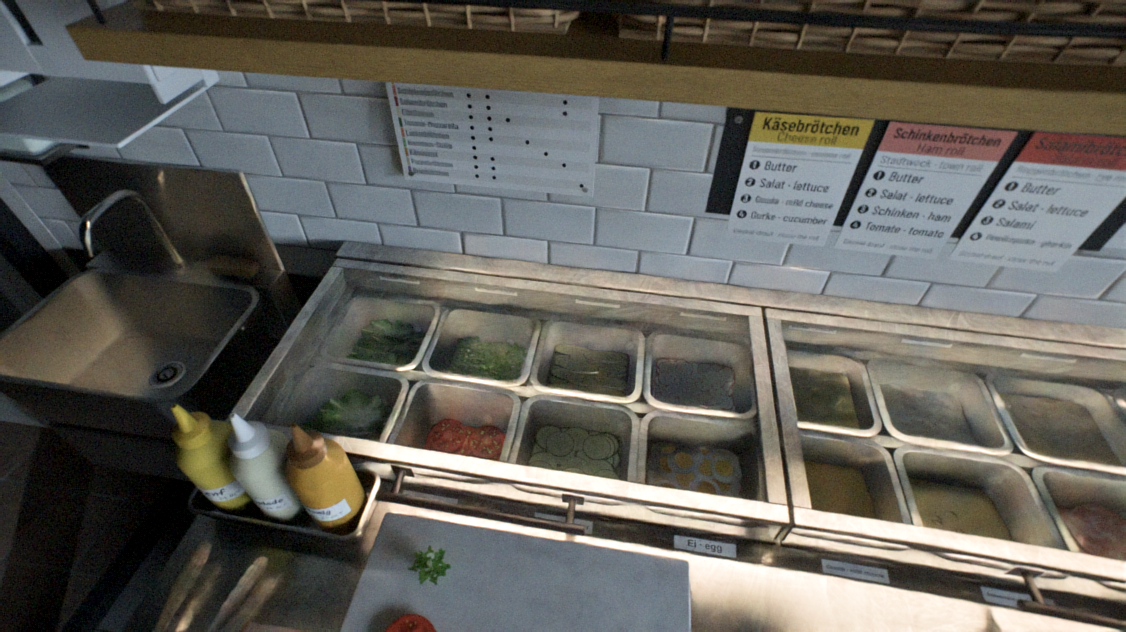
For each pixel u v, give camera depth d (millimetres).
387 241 997
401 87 768
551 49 442
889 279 870
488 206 905
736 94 426
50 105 762
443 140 815
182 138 914
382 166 885
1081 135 409
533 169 824
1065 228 460
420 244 989
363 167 895
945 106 405
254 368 1050
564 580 642
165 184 975
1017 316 876
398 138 826
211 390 933
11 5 783
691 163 791
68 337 1063
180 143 922
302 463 586
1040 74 407
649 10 403
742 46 448
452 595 630
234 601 615
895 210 475
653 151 788
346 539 651
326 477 605
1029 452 781
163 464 1069
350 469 645
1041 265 487
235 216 1001
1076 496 784
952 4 392
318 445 596
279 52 465
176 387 1060
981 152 429
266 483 620
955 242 806
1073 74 406
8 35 690
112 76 704
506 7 420
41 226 1132
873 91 407
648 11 403
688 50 441
